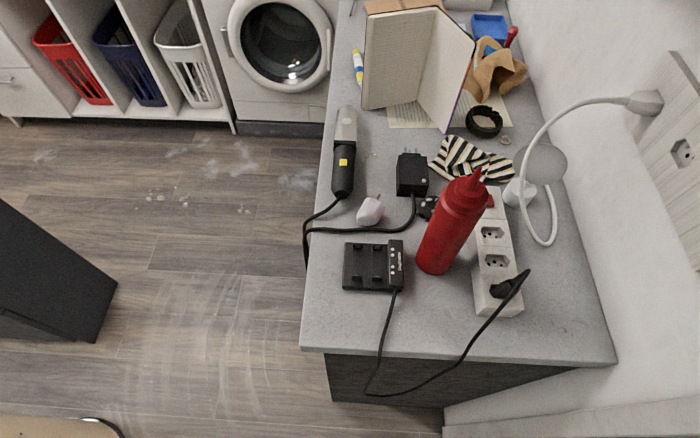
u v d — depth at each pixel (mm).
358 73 731
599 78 538
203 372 1331
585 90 571
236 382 1316
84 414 1258
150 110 1858
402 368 629
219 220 1657
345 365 633
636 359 442
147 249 1581
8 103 1779
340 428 1245
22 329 1141
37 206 1691
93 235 1615
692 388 366
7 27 1446
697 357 363
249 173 1793
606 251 507
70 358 1351
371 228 559
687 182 372
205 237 1612
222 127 1946
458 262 540
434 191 604
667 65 400
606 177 514
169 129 1943
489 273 489
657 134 413
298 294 1484
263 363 1349
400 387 848
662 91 407
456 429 1087
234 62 1532
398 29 566
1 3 1394
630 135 471
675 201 385
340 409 1274
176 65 1742
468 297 513
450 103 614
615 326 481
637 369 440
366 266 522
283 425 1248
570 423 547
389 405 1282
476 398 972
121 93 1808
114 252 1573
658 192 408
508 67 658
